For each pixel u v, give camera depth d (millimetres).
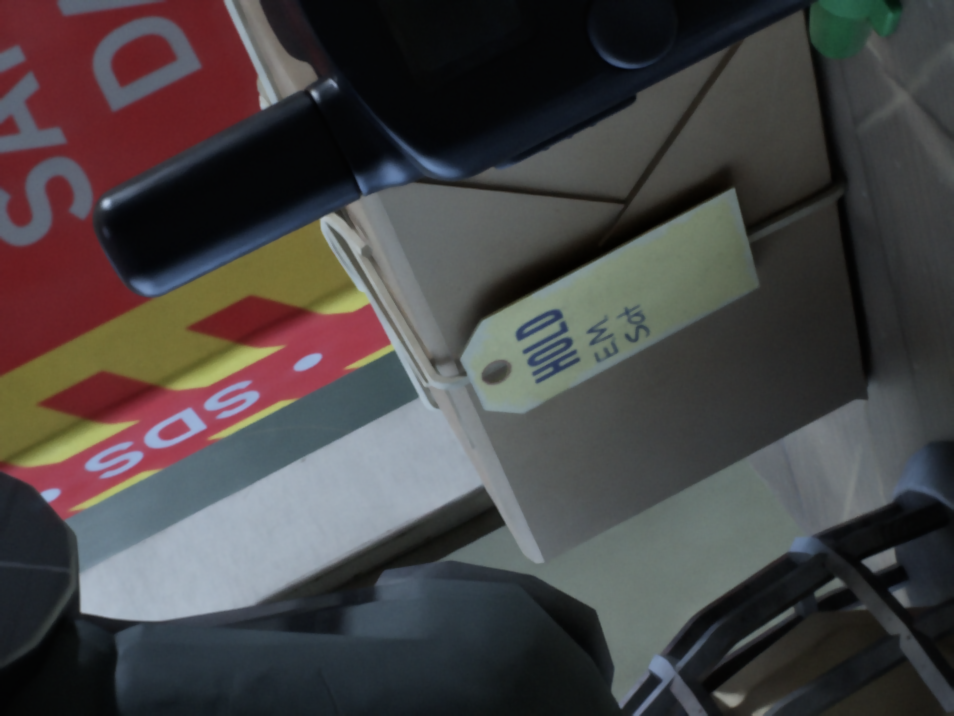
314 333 501
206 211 195
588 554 991
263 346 493
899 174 318
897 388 385
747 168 334
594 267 330
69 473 505
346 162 199
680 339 359
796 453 513
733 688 364
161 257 195
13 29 528
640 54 195
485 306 332
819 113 331
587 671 61
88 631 57
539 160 314
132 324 495
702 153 326
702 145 325
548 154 314
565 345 341
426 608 60
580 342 342
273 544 1043
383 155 197
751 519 973
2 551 60
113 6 527
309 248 497
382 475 1055
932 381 360
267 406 530
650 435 378
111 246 195
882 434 416
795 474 529
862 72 309
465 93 194
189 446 528
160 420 503
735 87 318
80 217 507
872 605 331
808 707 322
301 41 203
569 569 988
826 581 351
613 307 339
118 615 1042
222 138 197
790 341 374
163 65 519
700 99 318
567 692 59
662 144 323
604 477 381
